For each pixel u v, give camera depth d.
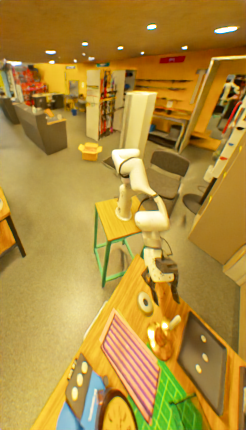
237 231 1.214
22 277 1.324
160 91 3.858
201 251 1.496
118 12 1.063
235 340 0.998
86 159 3.130
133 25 1.358
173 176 2.582
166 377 0.462
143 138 2.229
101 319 0.575
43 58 4.052
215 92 3.009
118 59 4.554
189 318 0.572
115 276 1.230
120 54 3.433
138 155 0.788
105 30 1.503
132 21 1.253
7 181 2.520
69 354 0.957
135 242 1.584
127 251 1.505
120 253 1.490
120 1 0.901
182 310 0.594
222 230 1.302
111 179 2.531
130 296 0.633
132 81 4.369
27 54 3.203
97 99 3.468
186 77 3.319
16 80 7.905
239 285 1.251
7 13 1.053
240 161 1.065
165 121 3.995
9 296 1.211
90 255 1.477
